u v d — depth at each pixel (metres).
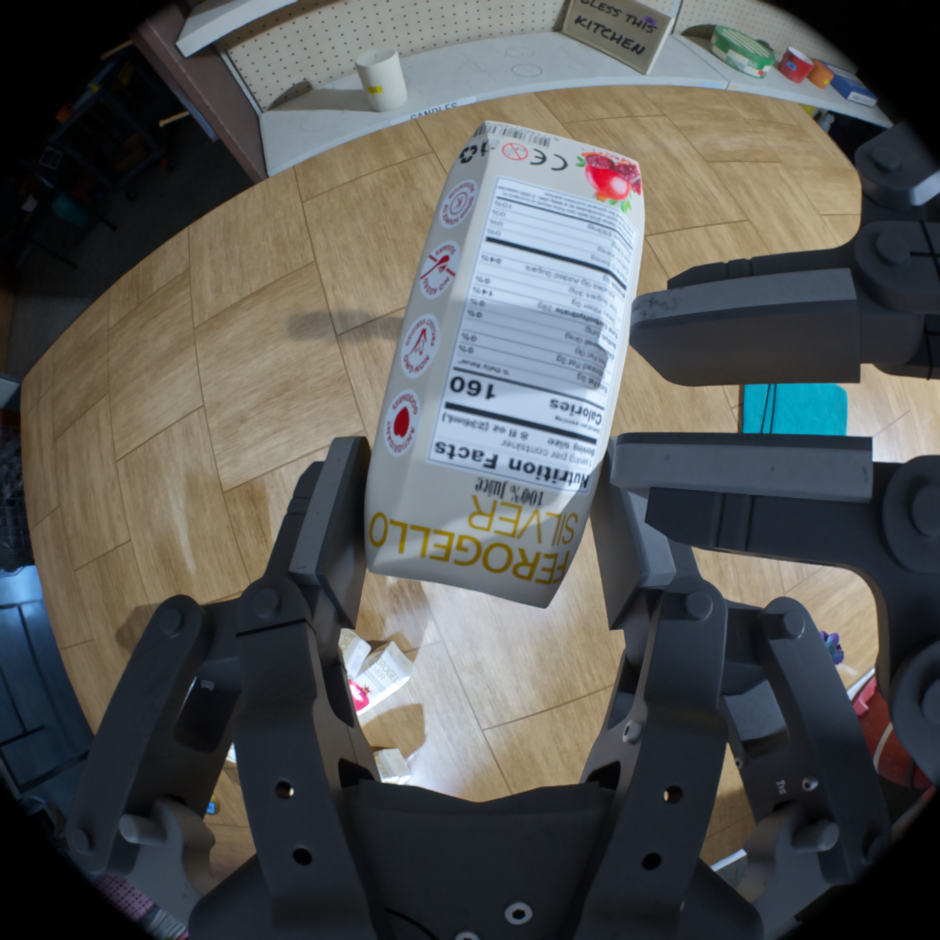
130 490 0.479
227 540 0.464
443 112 0.492
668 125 0.471
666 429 0.443
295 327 0.476
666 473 0.050
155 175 1.565
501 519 0.078
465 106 0.491
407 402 0.078
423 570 0.082
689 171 0.463
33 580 1.442
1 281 1.433
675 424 0.443
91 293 1.525
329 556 0.069
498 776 0.426
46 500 0.494
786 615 0.053
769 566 0.424
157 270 0.503
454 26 0.501
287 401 0.470
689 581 0.062
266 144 0.554
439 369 0.075
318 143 0.544
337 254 0.480
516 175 0.071
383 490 0.081
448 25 0.495
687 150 0.466
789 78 0.508
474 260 0.073
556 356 0.075
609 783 0.058
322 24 0.404
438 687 0.438
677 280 0.058
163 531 0.471
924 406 0.415
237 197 0.502
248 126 0.496
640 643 0.066
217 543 0.464
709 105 0.472
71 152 0.913
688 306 0.052
